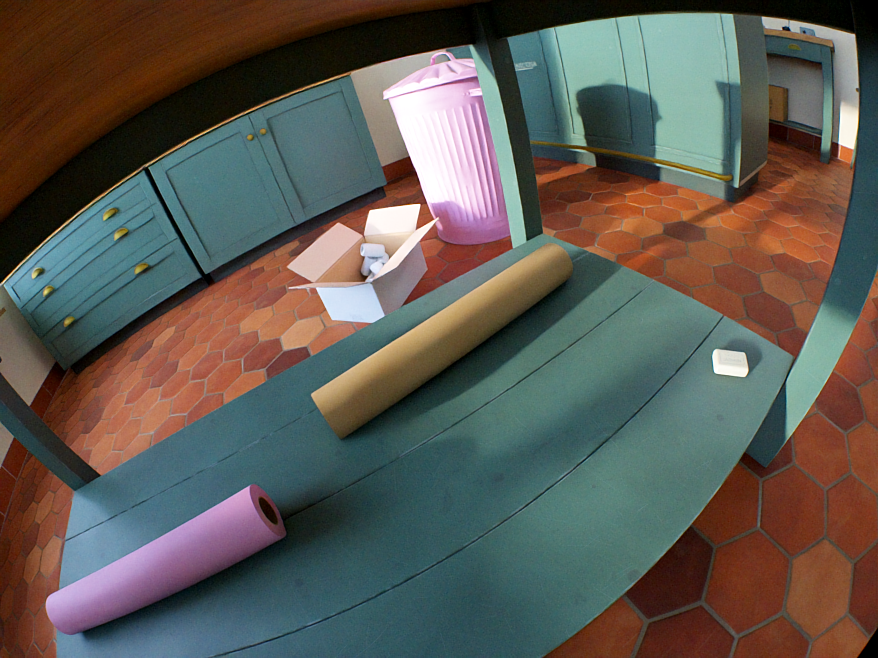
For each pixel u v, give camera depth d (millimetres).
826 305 239
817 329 261
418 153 1160
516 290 571
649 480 325
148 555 321
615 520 307
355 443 497
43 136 211
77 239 1338
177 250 1663
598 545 293
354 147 1869
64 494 813
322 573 349
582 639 337
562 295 623
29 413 466
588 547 296
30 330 1497
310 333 1149
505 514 356
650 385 419
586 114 1495
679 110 1037
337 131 1784
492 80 606
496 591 291
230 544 344
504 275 589
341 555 364
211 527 348
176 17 184
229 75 432
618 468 351
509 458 411
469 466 419
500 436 440
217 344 1295
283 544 389
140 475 545
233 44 333
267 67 452
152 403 1106
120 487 528
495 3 492
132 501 493
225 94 445
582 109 1497
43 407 1402
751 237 867
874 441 269
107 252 1464
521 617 262
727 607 272
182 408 1027
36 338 1542
